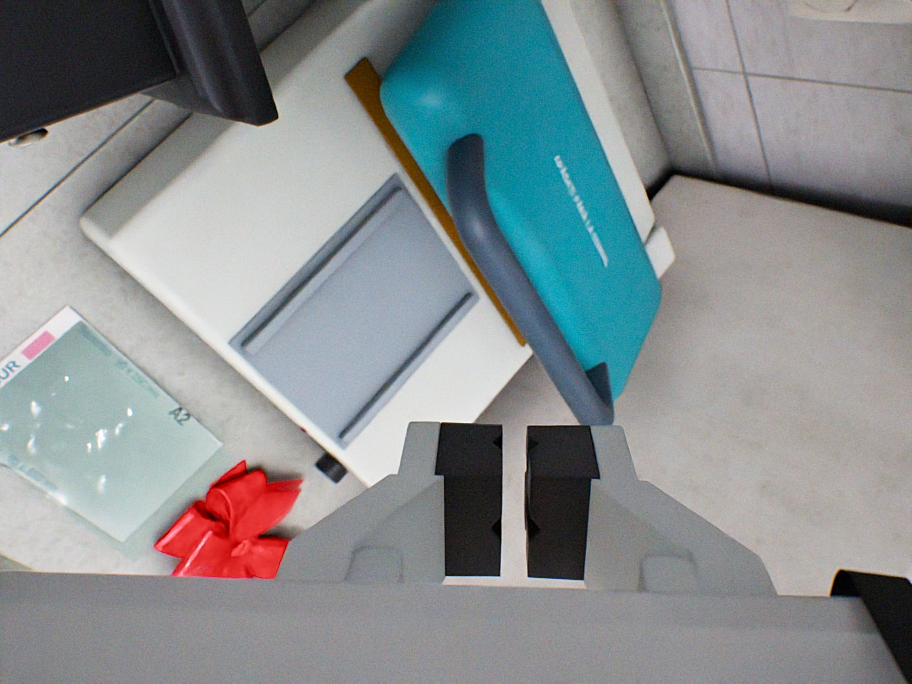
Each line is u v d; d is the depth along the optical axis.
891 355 0.533
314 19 0.457
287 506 0.609
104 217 0.414
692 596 0.075
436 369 0.562
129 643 0.069
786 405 0.544
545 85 0.430
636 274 0.544
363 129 0.459
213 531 0.556
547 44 0.427
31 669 0.066
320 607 0.073
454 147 0.383
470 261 0.544
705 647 0.068
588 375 0.516
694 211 0.697
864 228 0.606
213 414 0.540
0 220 0.419
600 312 0.509
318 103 0.435
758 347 0.583
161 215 0.401
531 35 0.415
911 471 0.481
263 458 0.580
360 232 0.472
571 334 0.494
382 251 0.495
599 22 0.647
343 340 0.499
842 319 0.566
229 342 0.449
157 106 0.450
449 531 0.112
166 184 0.405
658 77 0.683
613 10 0.653
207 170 0.409
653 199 0.731
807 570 0.472
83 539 0.510
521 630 0.070
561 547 0.112
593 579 0.111
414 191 0.497
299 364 0.484
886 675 0.065
